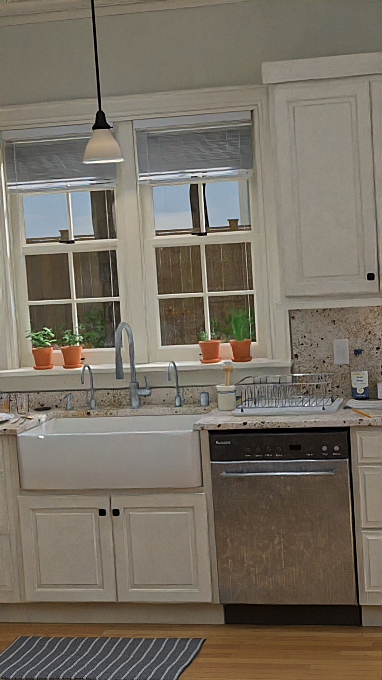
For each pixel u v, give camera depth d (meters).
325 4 5.924
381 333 6.003
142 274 6.291
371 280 5.667
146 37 6.125
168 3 6.070
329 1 5.919
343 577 5.533
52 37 6.228
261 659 5.302
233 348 6.128
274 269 6.091
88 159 5.796
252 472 5.574
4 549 5.891
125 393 6.312
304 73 5.639
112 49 6.168
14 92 6.299
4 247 6.395
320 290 5.722
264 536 5.592
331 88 5.619
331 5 5.918
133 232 6.271
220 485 5.612
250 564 5.619
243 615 5.767
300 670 5.146
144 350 6.321
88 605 5.928
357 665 5.163
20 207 6.447
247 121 6.146
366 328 6.016
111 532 5.768
